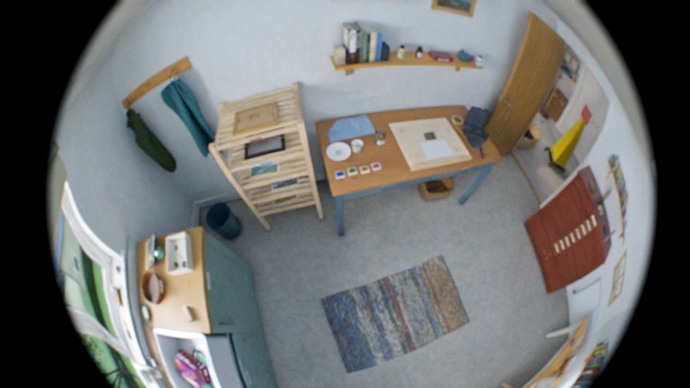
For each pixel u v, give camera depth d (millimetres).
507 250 1933
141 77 770
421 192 2241
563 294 1605
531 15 748
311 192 1877
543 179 2381
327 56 1213
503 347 1453
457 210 2149
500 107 1691
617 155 588
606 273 816
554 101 2917
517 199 2221
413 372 1434
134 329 606
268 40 1011
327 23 1017
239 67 1094
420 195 2225
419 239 2007
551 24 812
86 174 432
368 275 1853
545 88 1530
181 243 1015
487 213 2134
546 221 1695
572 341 689
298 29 1007
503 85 1665
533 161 2524
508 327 1550
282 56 1131
